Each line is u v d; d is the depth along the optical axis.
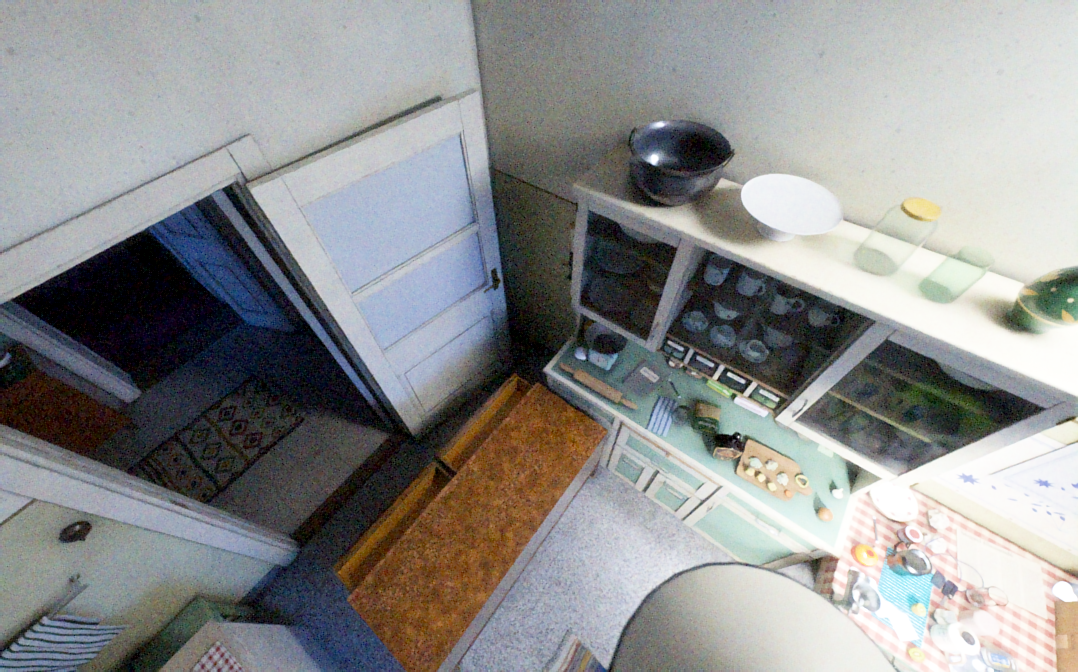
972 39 0.947
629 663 0.458
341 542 2.557
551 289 2.676
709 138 1.402
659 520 2.581
